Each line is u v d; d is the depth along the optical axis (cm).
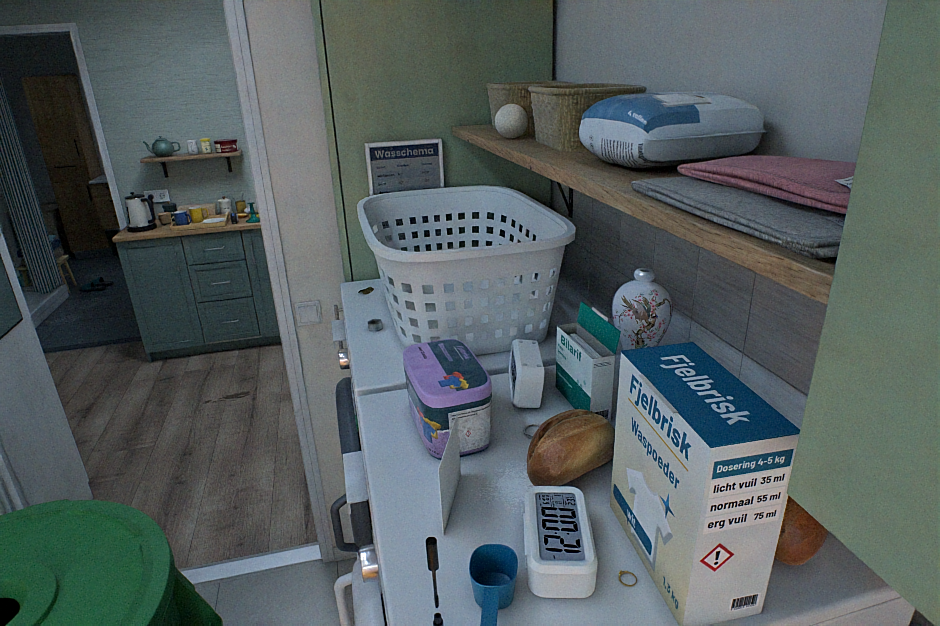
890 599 62.9
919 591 33.8
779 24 81.1
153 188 400.2
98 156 639.3
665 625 59.5
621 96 84.7
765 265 48.0
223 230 379.4
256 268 395.8
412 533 72.9
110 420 335.9
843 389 37.7
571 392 98.0
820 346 39.1
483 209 158.6
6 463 187.8
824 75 75.0
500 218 155.8
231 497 271.5
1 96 450.8
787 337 87.2
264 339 421.7
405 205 154.8
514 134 122.1
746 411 54.9
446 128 155.3
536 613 61.5
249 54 162.2
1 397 190.1
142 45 368.0
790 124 81.7
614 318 102.6
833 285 37.4
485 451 87.9
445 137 156.1
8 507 190.5
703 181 66.2
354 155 152.0
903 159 31.6
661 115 76.4
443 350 94.4
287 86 168.1
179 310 393.6
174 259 380.8
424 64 148.1
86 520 136.5
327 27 139.5
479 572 65.6
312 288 191.8
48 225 620.7
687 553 56.2
